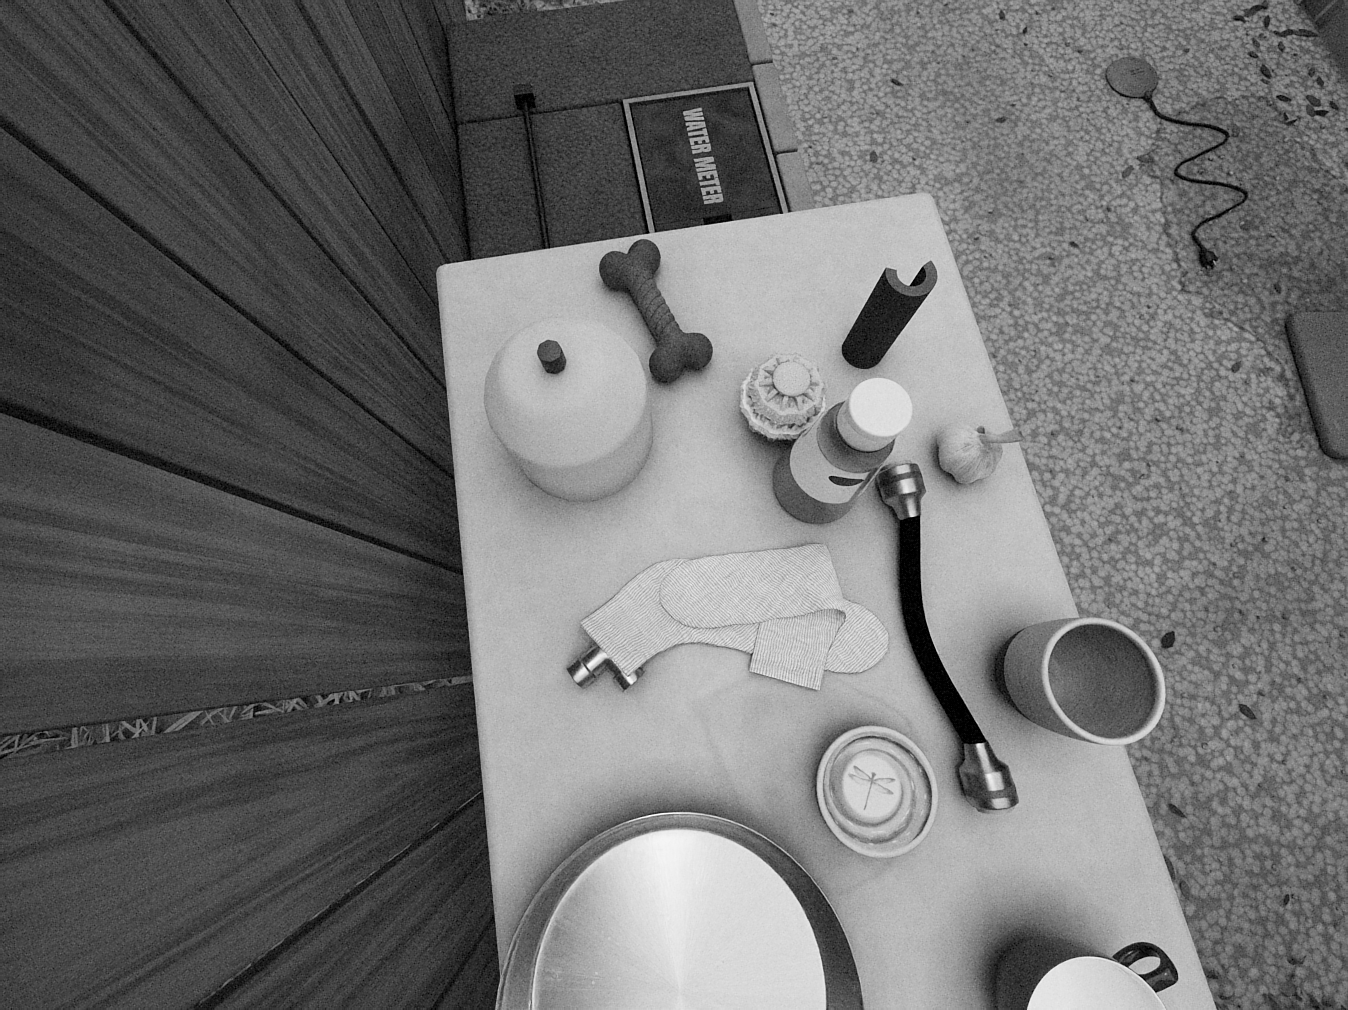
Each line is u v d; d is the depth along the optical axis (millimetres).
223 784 307
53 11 286
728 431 504
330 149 580
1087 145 1502
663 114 1150
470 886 600
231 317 379
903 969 405
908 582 455
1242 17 1610
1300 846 1096
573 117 1144
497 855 421
